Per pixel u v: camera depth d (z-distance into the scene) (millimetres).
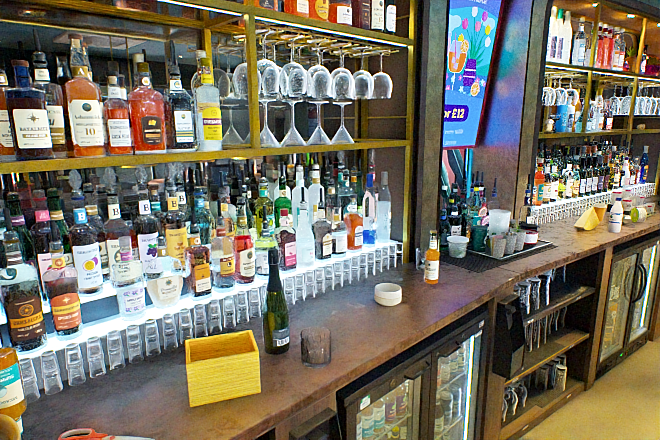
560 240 2528
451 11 2253
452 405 1965
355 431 1330
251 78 1376
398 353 1396
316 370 1222
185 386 1151
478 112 2638
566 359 2846
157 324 1342
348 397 1289
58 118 1175
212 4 1249
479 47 2462
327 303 1672
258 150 1436
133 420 1021
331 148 1664
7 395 872
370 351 1321
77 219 1257
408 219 2091
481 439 2062
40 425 1006
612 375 2943
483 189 2540
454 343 1690
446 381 1767
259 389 1120
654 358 3150
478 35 2426
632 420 2502
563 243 2466
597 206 2972
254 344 1133
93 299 1292
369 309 1616
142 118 1222
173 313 1374
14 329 1096
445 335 1652
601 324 2720
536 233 2354
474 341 1907
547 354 2455
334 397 1234
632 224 2844
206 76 1343
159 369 1231
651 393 2747
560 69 2931
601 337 2758
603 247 2459
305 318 1545
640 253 2895
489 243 2299
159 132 1259
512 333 2038
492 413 2084
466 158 2817
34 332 1119
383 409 1546
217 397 1085
